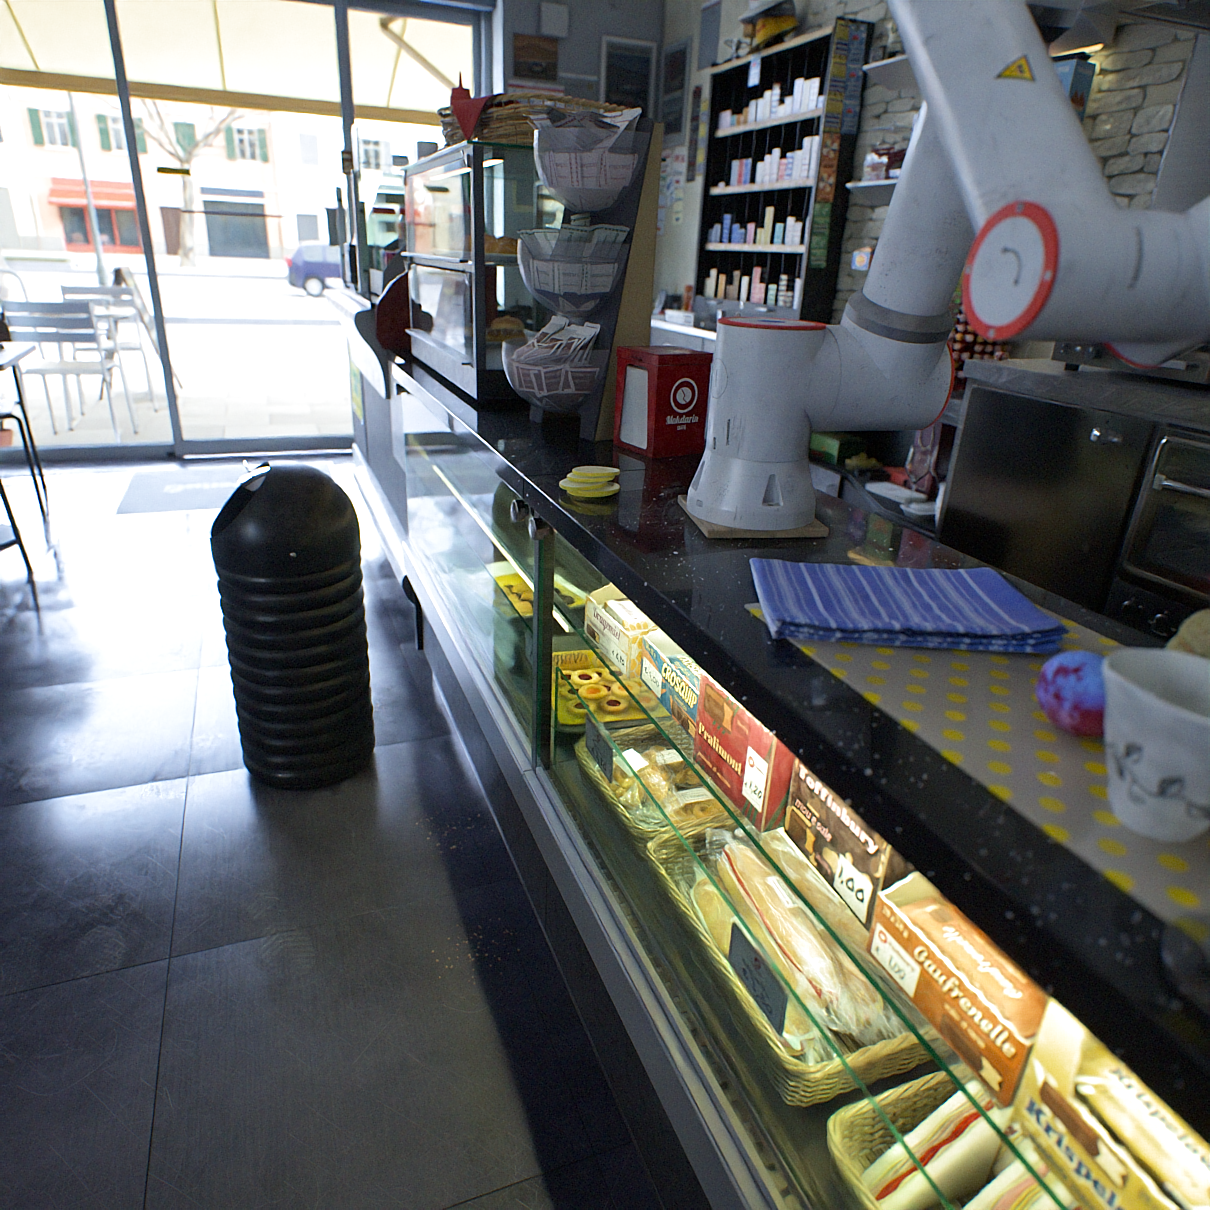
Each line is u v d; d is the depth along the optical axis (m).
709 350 3.853
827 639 0.678
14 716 2.252
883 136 3.223
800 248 3.567
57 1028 1.383
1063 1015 0.514
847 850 0.738
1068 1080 0.515
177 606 2.956
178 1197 1.149
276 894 1.685
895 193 0.840
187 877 1.719
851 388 0.899
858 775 0.521
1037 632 0.668
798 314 3.564
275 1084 1.308
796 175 3.556
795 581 0.774
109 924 1.594
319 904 1.665
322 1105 1.280
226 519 1.930
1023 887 0.423
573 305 1.342
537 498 1.091
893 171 2.943
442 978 1.510
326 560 1.813
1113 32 2.283
